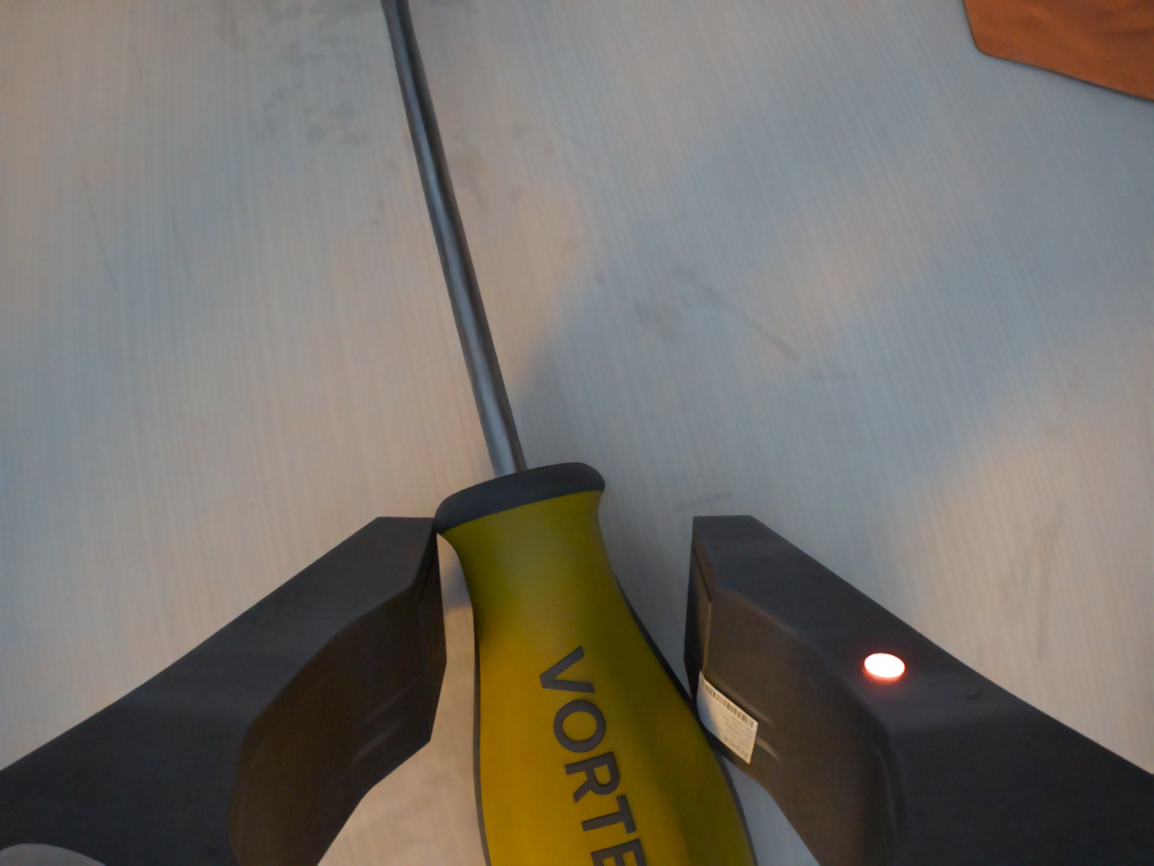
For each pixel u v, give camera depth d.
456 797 0.126
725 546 0.109
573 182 0.148
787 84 0.155
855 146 0.153
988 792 0.061
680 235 0.147
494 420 0.117
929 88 0.158
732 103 0.154
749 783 0.129
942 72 0.159
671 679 0.108
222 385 0.137
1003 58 0.161
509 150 0.149
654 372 0.142
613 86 0.153
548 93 0.152
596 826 0.093
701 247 0.147
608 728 0.098
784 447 0.140
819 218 0.149
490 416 0.118
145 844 0.054
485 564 0.108
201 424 0.136
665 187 0.149
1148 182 0.158
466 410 0.139
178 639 0.128
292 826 0.078
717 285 0.145
